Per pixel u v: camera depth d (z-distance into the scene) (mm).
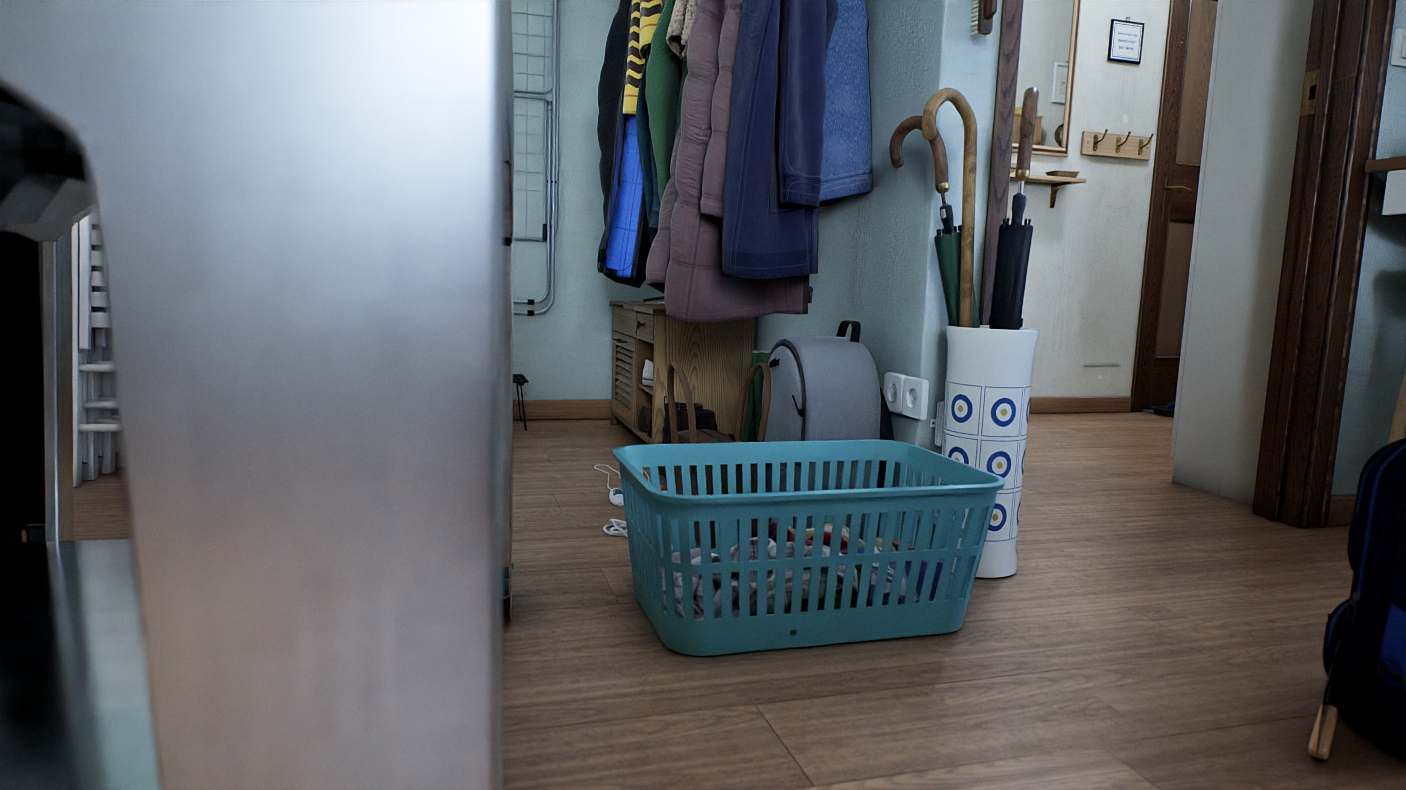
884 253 1917
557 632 1352
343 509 400
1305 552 1917
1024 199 1570
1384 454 1115
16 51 350
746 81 1600
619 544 1807
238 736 405
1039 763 1024
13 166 1272
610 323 3345
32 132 1271
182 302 375
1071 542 1932
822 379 1776
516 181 3176
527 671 1216
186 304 376
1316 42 2070
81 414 2134
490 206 395
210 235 374
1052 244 3853
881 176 1927
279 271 381
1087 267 3921
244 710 404
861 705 1151
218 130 369
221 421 385
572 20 3154
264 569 397
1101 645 1373
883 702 1161
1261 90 2305
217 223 374
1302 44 2194
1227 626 1471
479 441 409
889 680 1226
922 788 965
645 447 1559
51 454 1290
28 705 824
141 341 374
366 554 405
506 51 633
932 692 1195
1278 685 1253
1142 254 3996
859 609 1333
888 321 1901
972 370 1632
